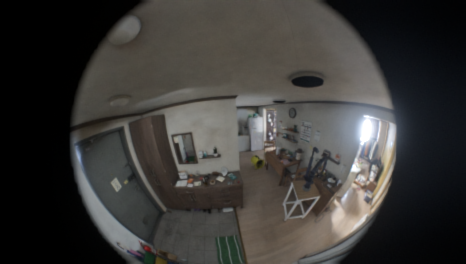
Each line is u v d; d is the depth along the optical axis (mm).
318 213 906
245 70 491
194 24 106
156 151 1101
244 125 4954
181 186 1363
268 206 1639
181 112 1391
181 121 1430
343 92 427
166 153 1341
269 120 4431
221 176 1678
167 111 1341
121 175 666
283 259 391
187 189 1345
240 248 781
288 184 2171
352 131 655
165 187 1295
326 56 152
